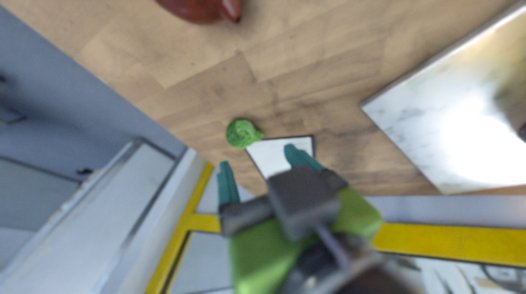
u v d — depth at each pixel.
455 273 2.681
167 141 1.819
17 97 1.508
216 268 1.046
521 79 0.151
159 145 1.923
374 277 0.054
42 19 0.177
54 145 2.351
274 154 0.340
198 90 0.230
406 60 0.163
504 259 0.355
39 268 1.082
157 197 0.876
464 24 0.135
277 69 0.189
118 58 0.204
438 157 0.262
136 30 0.173
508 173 0.272
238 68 0.194
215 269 1.037
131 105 1.388
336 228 0.080
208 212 0.828
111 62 0.211
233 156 0.379
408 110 0.196
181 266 0.829
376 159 0.313
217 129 0.300
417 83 0.167
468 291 2.518
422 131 0.220
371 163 0.327
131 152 1.672
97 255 1.342
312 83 0.197
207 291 0.956
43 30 0.187
